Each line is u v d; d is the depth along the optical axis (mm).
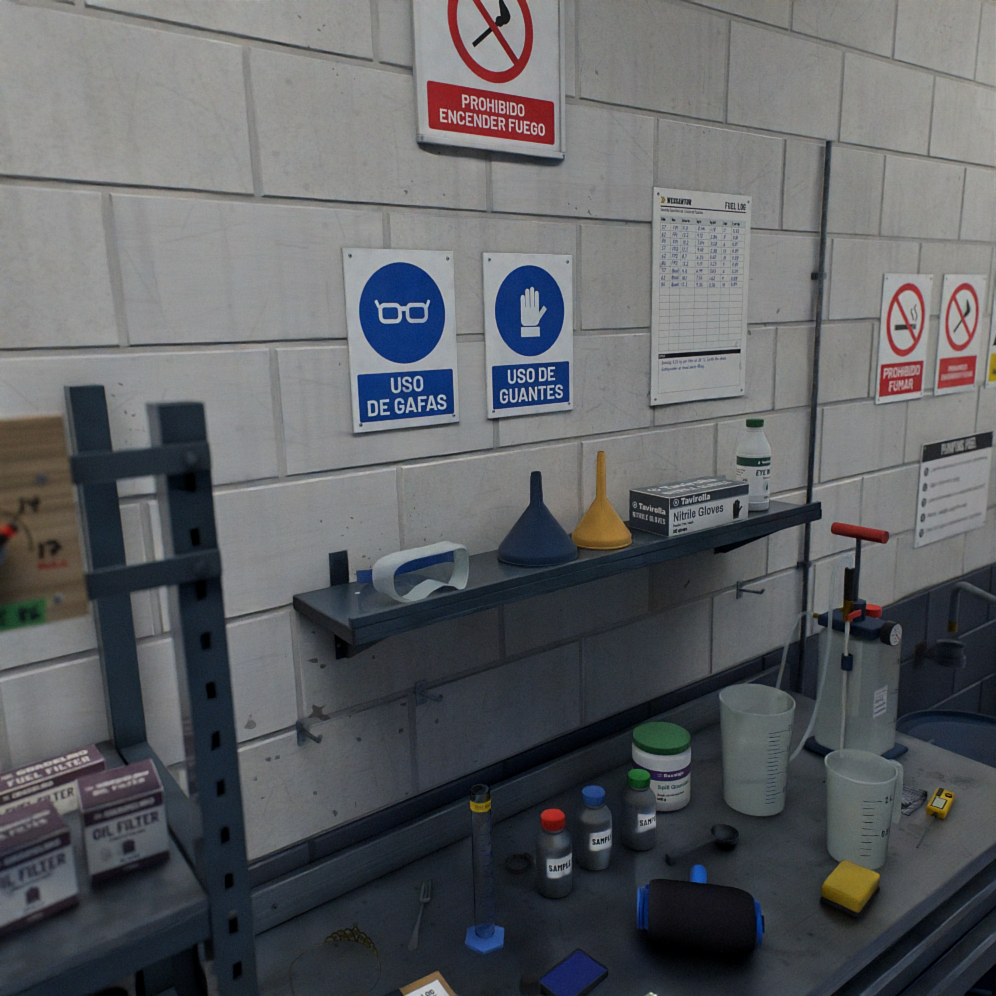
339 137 1239
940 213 2265
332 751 1385
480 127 1372
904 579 2448
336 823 1411
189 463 743
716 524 1649
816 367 2008
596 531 1511
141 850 873
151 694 1195
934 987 1461
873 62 1987
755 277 1852
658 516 1597
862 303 2112
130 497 1142
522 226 1458
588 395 1609
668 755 1589
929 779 1703
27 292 1034
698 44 1645
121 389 1112
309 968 1248
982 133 2328
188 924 821
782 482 2024
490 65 1366
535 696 1641
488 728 1581
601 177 1548
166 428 737
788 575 2097
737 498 1671
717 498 1639
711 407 1829
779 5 1765
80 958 765
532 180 1457
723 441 1869
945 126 2212
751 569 2002
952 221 2307
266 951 1284
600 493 1532
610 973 1221
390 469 1373
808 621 2182
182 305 1142
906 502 2390
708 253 1742
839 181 1980
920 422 2370
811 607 2186
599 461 1522
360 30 1235
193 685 785
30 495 672
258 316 1206
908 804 1612
